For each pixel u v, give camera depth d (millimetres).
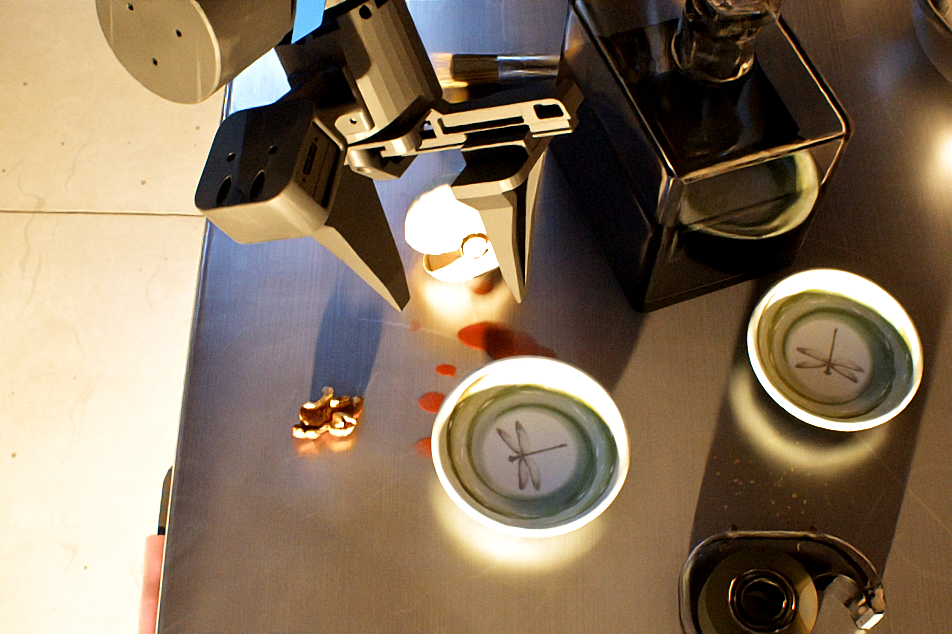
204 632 625
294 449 673
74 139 1809
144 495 1559
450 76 773
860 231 752
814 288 714
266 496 660
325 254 730
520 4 826
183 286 1700
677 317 719
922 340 719
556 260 734
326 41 521
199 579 637
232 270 723
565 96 527
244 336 704
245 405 684
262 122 501
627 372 702
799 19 832
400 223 742
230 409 683
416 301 718
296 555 646
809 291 714
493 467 663
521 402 680
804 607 618
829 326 711
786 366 697
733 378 703
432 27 813
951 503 671
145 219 1748
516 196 553
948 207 764
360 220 614
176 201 1763
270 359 698
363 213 616
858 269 740
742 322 720
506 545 653
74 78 1862
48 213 1747
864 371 698
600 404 671
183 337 1664
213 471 666
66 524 1536
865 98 802
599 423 672
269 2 475
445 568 646
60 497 1552
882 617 640
